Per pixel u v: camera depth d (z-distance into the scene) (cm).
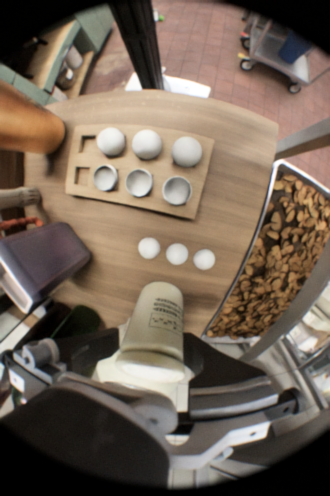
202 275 18.4
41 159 13.8
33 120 6.7
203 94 33.5
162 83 25.6
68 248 14.5
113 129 9.6
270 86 49.7
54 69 26.8
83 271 20.3
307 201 20.1
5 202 10.0
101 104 11.0
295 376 22.1
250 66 41.6
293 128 61.2
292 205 20.9
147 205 13.9
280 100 53.4
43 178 14.9
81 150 12.5
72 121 11.8
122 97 10.6
